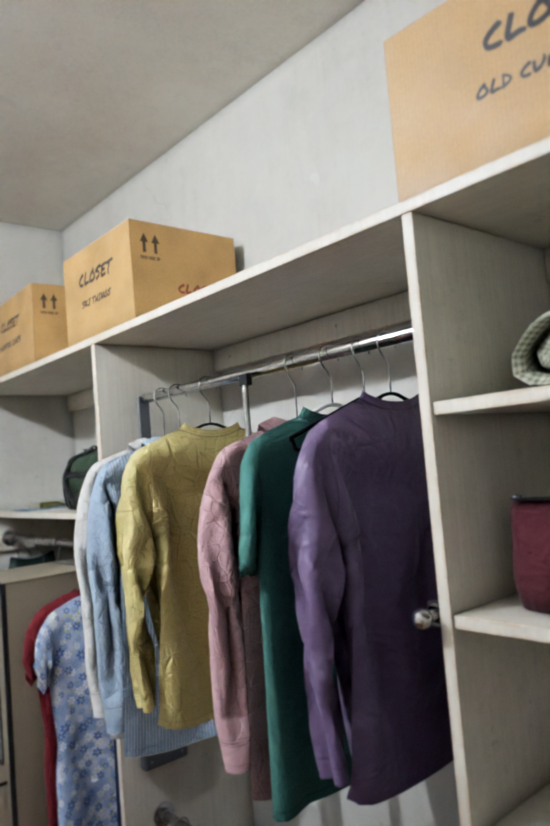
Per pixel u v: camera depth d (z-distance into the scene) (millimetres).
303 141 1730
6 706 1844
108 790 1855
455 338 1020
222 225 2001
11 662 1865
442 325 1001
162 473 1471
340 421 1050
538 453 1143
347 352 1219
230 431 1591
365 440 1079
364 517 1102
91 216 2653
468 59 940
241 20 1601
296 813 1086
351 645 997
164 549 1423
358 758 981
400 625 1106
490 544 1023
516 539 952
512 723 1012
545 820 952
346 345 1217
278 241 1811
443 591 950
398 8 1492
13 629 1877
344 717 1027
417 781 1065
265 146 1845
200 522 1172
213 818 1849
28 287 2177
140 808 1715
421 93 998
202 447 1526
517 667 1036
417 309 976
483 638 986
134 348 1842
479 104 929
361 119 1580
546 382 870
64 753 1775
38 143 2104
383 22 1525
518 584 943
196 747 1838
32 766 1871
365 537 1098
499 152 908
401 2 1485
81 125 2017
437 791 1451
